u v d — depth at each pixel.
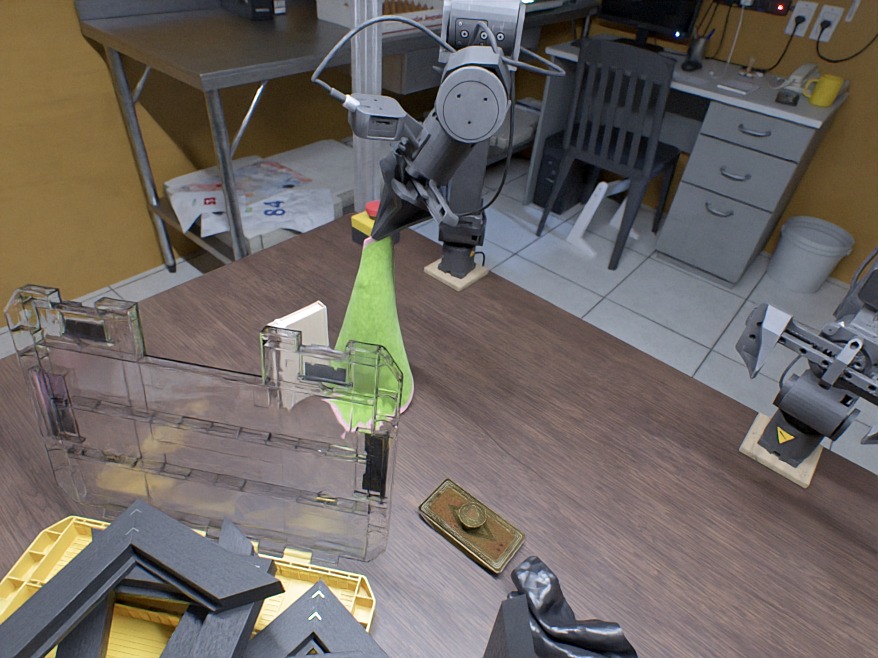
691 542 0.647
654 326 2.146
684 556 0.633
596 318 2.153
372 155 1.110
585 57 2.076
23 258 1.784
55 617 0.430
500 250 2.486
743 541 0.654
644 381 0.854
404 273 1.026
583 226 2.488
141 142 1.816
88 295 1.997
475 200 0.886
